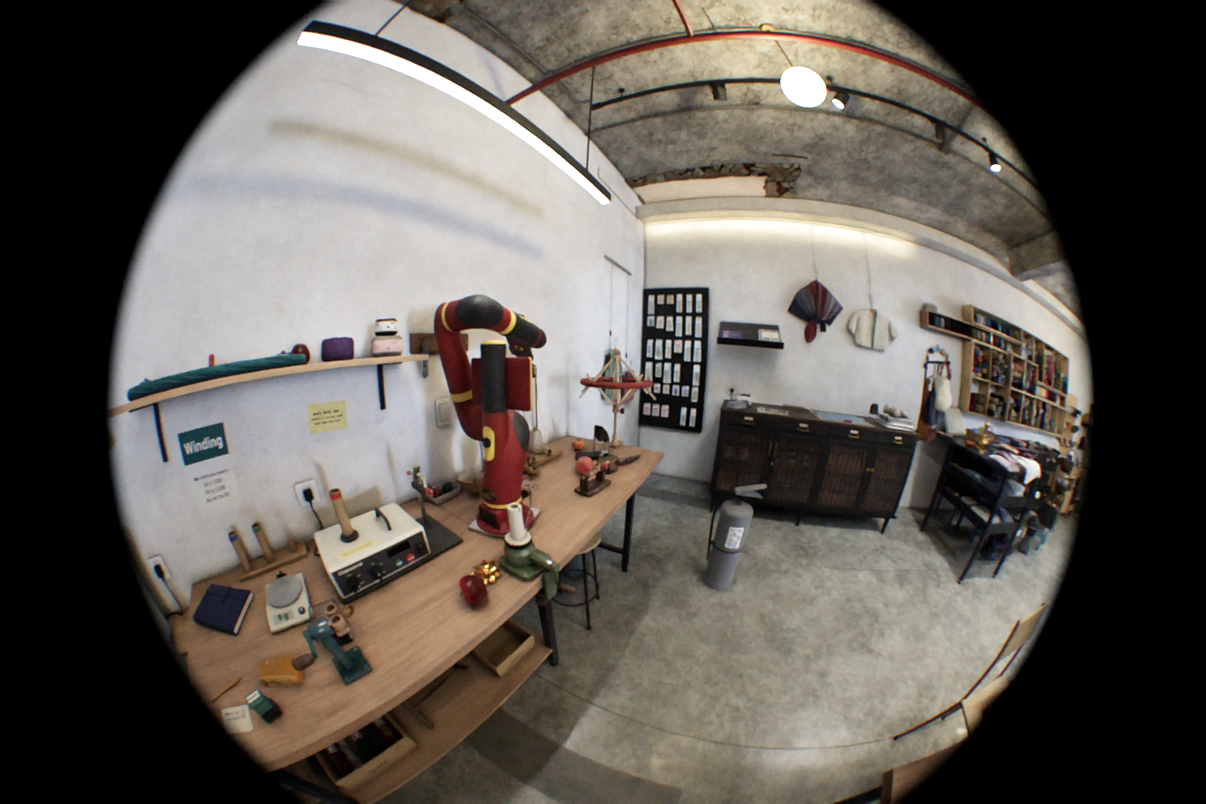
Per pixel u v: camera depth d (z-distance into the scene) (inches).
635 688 34.62
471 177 37.64
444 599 21.00
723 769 15.10
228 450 12.20
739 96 36.96
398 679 11.00
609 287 92.20
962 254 35.76
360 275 26.67
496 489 32.80
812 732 15.68
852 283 77.46
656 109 49.74
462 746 18.52
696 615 51.99
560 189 60.43
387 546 21.47
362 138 17.44
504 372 32.10
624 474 54.17
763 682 30.72
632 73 35.88
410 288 34.45
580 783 15.39
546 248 60.91
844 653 29.43
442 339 31.54
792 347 96.48
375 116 16.80
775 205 77.25
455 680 27.37
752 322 102.82
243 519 13.06
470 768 14.71
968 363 46.77
